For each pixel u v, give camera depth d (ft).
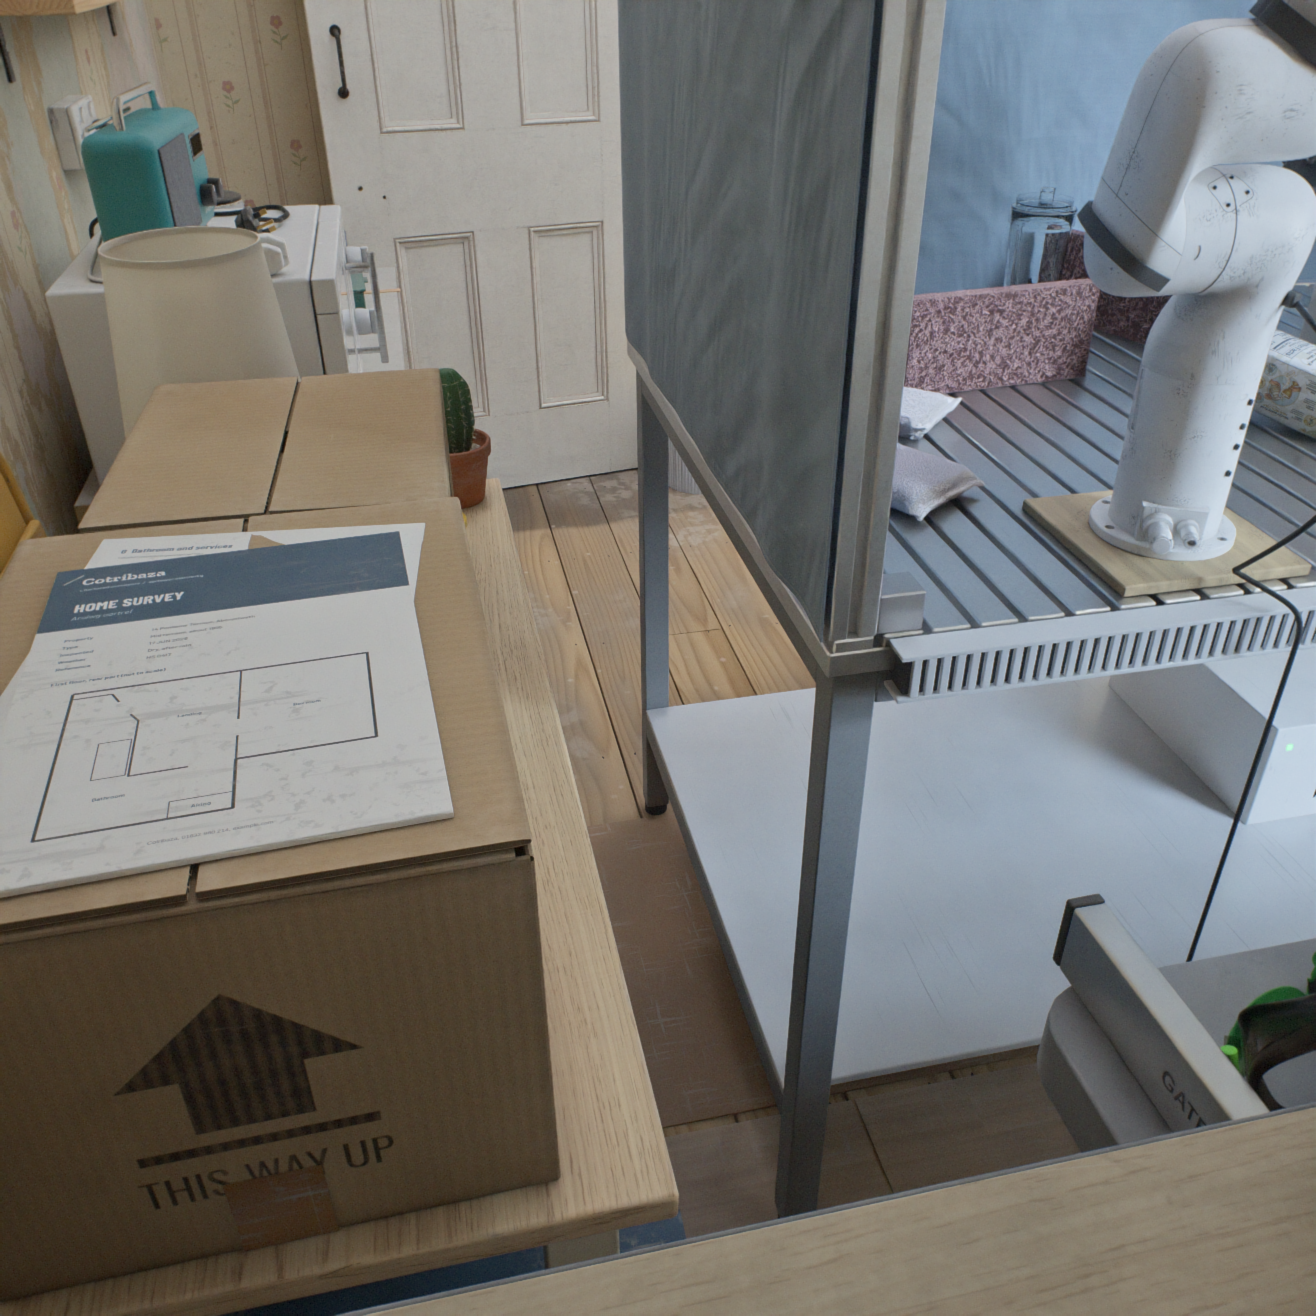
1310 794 5.462
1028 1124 4.971
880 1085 5.151
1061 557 3.451
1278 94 2.601
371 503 2.829
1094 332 5.309
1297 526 3.630
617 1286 0.946
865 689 3.179
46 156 5.449
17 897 1.616
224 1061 1.788
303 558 2.449
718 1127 4.963
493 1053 1.924
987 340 4.556
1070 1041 2.254
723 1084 5.146
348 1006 1.791
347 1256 2.032
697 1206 4.658
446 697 2.027
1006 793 5.686
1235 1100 1.939
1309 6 2.545
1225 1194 1.012
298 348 4.751
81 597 2.310
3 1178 1.806
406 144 8.837
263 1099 1.850
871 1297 0.937
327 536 2.558
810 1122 4.176
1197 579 3.243
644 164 4.505
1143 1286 0.944
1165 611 3.178
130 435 3.212
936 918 4.974
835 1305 0.932
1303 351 4.165
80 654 2.129
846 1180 4.752
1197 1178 1.025
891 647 3.084
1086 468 4.009
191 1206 1.940
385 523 2.618
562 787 3.133
